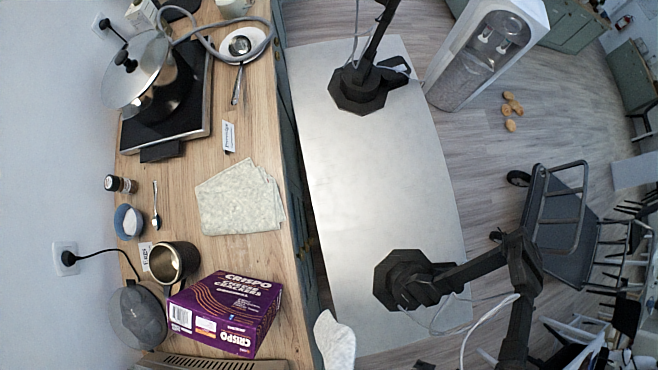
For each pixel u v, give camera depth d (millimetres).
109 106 382
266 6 626
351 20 1640
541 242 1114
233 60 556
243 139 561
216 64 593
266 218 514
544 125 1536
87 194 432
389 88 765
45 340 158
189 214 534
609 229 1394
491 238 1343
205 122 525
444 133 1507
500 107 1547
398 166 736
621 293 870
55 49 252
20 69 151
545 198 1153
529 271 280
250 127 565
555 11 1059
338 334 350
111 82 380
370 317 669
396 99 769
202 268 515
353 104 755
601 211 1425
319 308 1195
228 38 588
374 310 672
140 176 547
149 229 527
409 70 728
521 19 605
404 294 602
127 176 547
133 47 391
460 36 927
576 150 1511
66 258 302
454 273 466
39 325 161
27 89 191
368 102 757
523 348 195
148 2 450
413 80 781
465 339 260
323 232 707
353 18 1644
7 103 136
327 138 748
